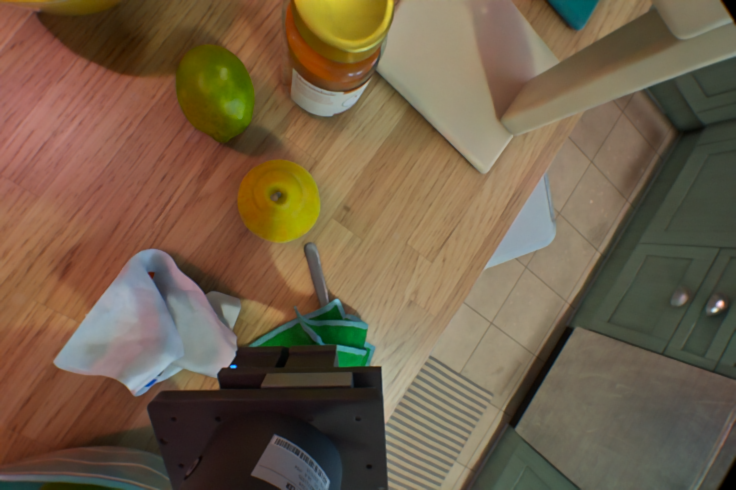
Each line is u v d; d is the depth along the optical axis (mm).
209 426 127
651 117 1611
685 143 1617
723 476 817
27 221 234
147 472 200
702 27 150
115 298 206
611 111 1538
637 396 1108
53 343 244
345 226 299
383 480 130
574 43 353
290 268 289
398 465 1370
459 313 1397
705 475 827
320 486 106
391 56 282
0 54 222
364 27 178
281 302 289
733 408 858
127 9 240
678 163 1584
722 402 925
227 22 259
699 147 1475
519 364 1510
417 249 321
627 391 1140
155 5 245
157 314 221
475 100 308
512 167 344
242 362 152
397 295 319
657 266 1326
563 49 349
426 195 319
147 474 197
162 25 247
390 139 304
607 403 1169
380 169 304
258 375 138
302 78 213
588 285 1587
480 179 334
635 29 211
